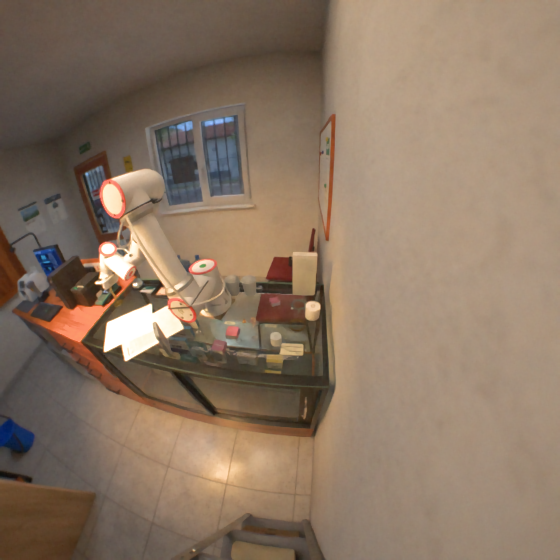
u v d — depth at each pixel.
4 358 0.955
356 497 0.241
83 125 1.309
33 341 1.412
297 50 1.022
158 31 0.499
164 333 0.765
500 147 0.064
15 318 1.172
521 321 0.065
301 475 0.973
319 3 0.450
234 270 2.613
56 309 0.828
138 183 0.440
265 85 1.277
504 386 0.069
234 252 2.442
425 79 0.109
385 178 0.266
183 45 0.724
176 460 0.990
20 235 1.195
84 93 0.782
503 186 0.071
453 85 0.081
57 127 1.050
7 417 0.692
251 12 0.517
